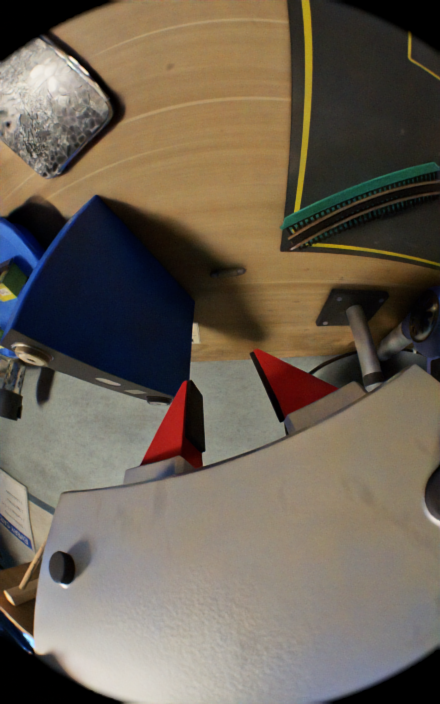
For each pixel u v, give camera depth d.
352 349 0.348
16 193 0.069
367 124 0.050
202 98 0.052
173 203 0.116
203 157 0.087
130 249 0.131
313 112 0.054
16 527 0.233
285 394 0.054
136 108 0.051
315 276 0.183
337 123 0.056
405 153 0.056
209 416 0.369
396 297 0.200
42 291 0.068
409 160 0.059
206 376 0.402
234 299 0.220
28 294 0.061
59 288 0.078
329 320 0.242
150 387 0.135
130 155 0.078
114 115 0.051
